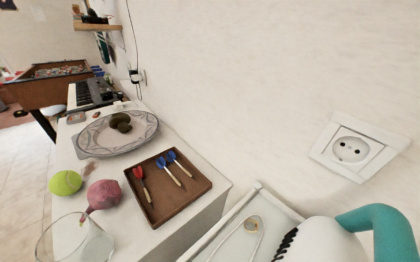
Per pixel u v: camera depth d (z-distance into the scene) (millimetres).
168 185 366
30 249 705
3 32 1206
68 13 1485
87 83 1042
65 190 279
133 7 461
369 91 131
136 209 307
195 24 278
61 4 1406
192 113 425
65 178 282
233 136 330
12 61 1343
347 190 183
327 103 167
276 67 198
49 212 893
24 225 798
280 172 266
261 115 252
